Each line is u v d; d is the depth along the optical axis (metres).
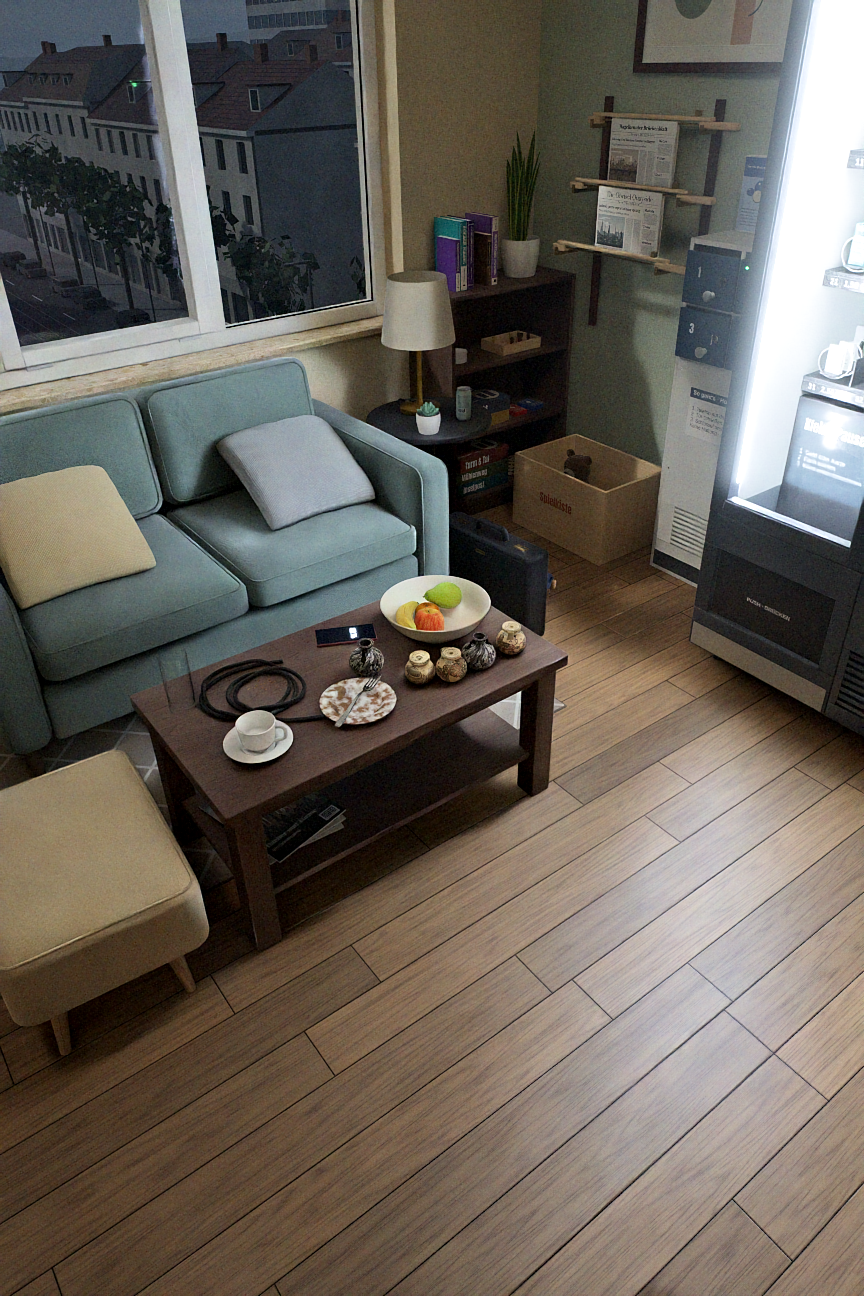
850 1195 1.543
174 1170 1.600
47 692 2.316
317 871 2.006
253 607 2.638
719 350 2.832
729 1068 1.737
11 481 2.554
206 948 1.995
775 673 2.612
